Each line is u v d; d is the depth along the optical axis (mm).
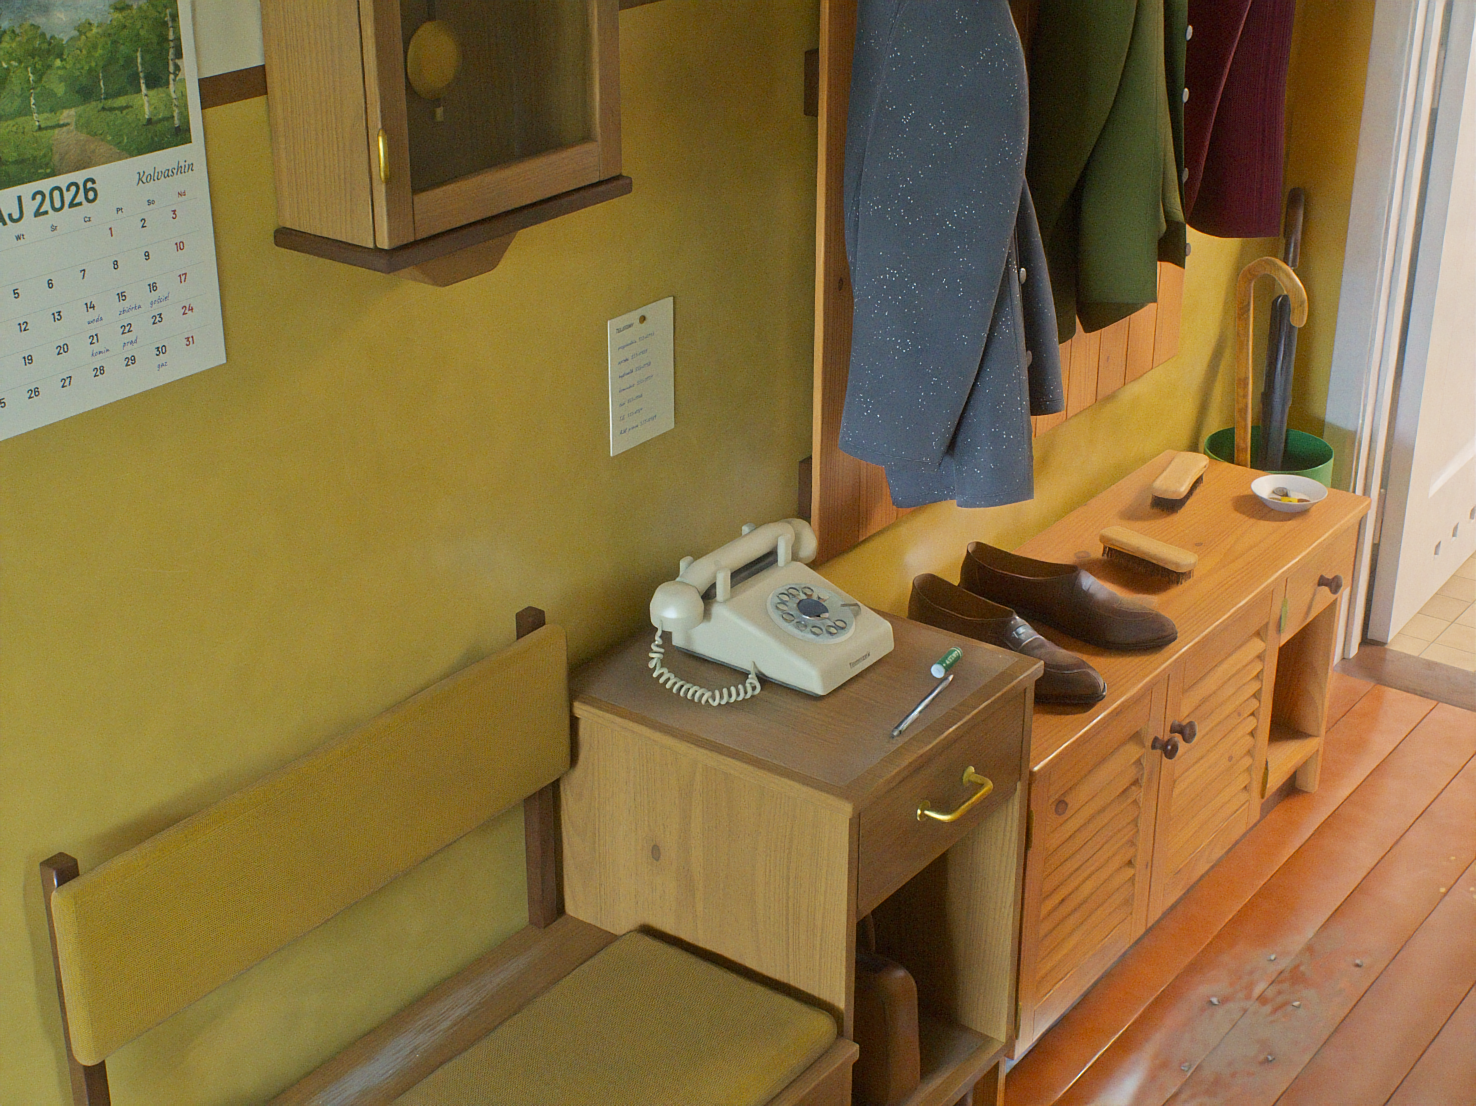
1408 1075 2835
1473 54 3520
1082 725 2634
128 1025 1859
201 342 1827
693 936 2286
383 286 1986
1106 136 2700
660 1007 2173
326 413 1967
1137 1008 2961
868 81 2409
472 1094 2051
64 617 1785
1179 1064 2853
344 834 2020
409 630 2130
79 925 1787
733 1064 2092
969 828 2329
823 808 2115
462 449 2128
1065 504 3245
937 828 2258
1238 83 2985
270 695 1998
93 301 1728
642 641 2387
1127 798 2811
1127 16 2619
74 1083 1884
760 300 2475
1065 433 3187
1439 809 3431
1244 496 3272
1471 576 4209
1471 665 3874
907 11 2349
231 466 1891
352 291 1956
